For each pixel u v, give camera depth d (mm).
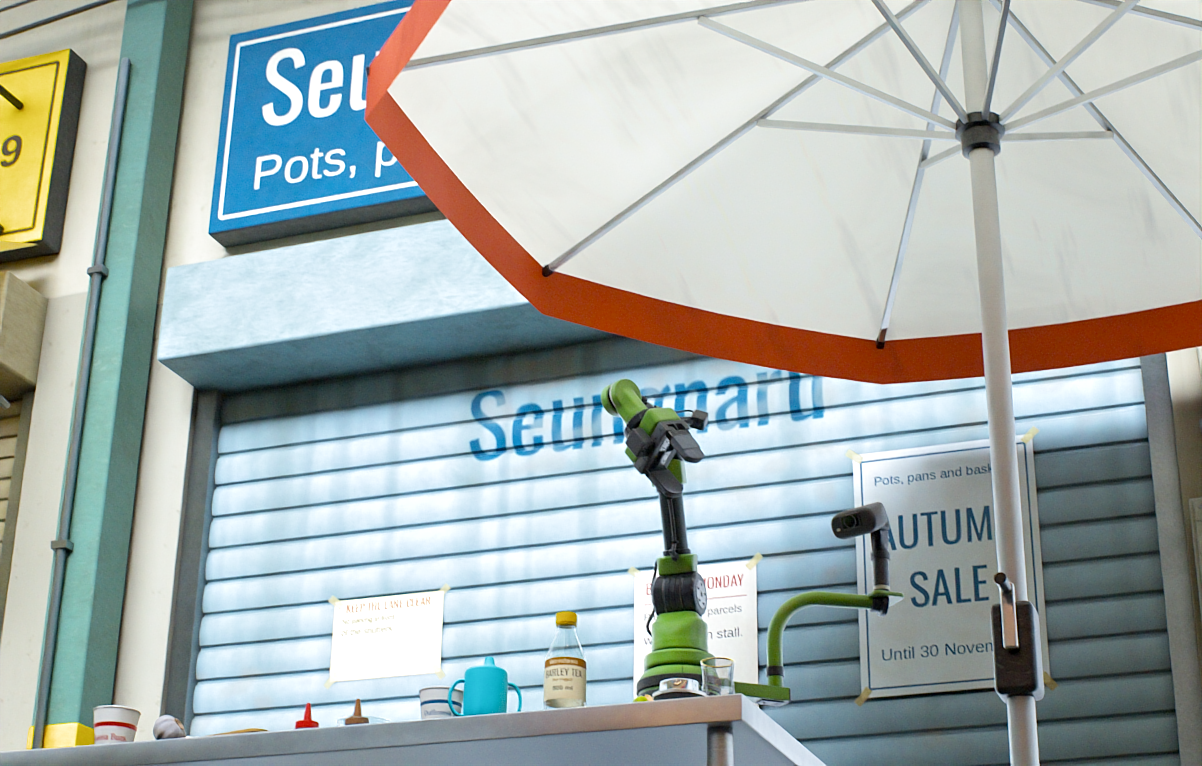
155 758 3139
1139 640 4320
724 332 4370
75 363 5595
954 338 4482
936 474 4628
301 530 5181
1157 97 3838
